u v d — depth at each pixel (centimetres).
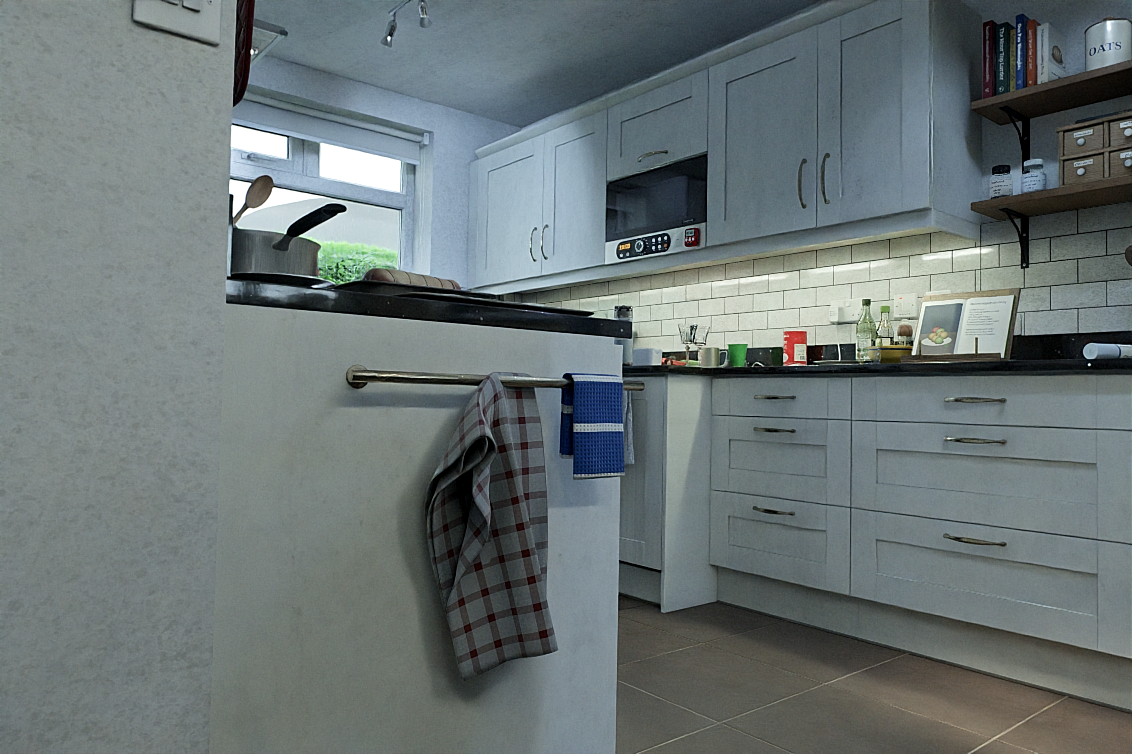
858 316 301.6
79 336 79.4
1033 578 220.4
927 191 247.2
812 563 273.4
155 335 83.8
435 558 105.7
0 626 75.0
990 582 229.1
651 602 304.7
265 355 96.0
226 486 92.9
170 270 84.8
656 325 385.0
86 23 80.2
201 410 86.5
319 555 99.8
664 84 337.3
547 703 122.2
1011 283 260.7
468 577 108.0
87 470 79.7
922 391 246.0
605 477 123.7
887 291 293.9
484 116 462.1
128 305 82.2
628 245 350.2
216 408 87.5
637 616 287.6
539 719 121.2
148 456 83.2
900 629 253.6
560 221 389.8
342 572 101.7
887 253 294.5
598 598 129.1
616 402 123.8
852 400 264.2
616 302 407.6
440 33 357.6
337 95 406.7
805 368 275.7
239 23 98.9
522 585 107.4
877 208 260.0
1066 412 215.1
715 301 357.1
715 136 314.5
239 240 117.2
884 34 261.3
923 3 250.6
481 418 100.6
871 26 264.2
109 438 80.9
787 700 209.2
